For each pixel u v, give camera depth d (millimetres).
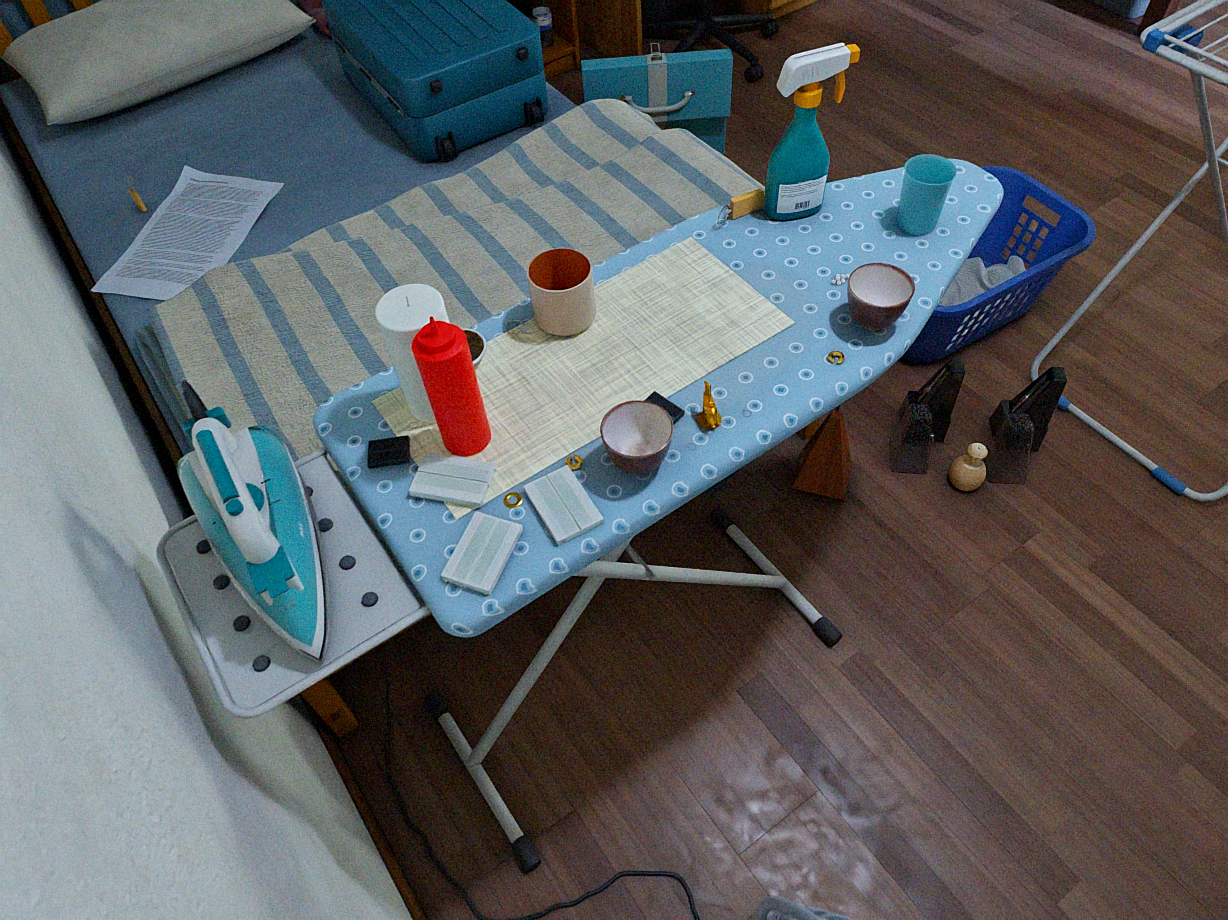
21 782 462
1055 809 1568
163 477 1629
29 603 620
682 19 3079
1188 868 1501
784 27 3228
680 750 1664
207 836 700
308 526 931
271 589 827
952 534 1915
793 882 1518
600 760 1660
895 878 1514
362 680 1780
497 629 1833
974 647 1758
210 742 873
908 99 2913
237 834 782
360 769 1672
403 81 1911
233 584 935
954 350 2218
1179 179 2598
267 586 829
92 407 1327
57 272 1869
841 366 1048
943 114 2853
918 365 2212
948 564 1872
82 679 634
